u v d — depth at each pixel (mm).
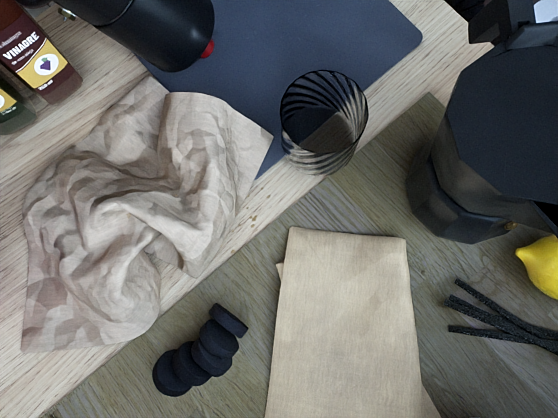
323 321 499
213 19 528
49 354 515
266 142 549
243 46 589
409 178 511
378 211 540
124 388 503
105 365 508
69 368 511
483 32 435
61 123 575
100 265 471
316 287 509
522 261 496
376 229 535
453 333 508
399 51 582
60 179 516
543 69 372
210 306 520
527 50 376
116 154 558
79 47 597
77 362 512
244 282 525
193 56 526
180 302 521
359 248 520
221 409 496
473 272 522
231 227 542
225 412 495
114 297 465
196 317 517
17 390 508
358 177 550
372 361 489
